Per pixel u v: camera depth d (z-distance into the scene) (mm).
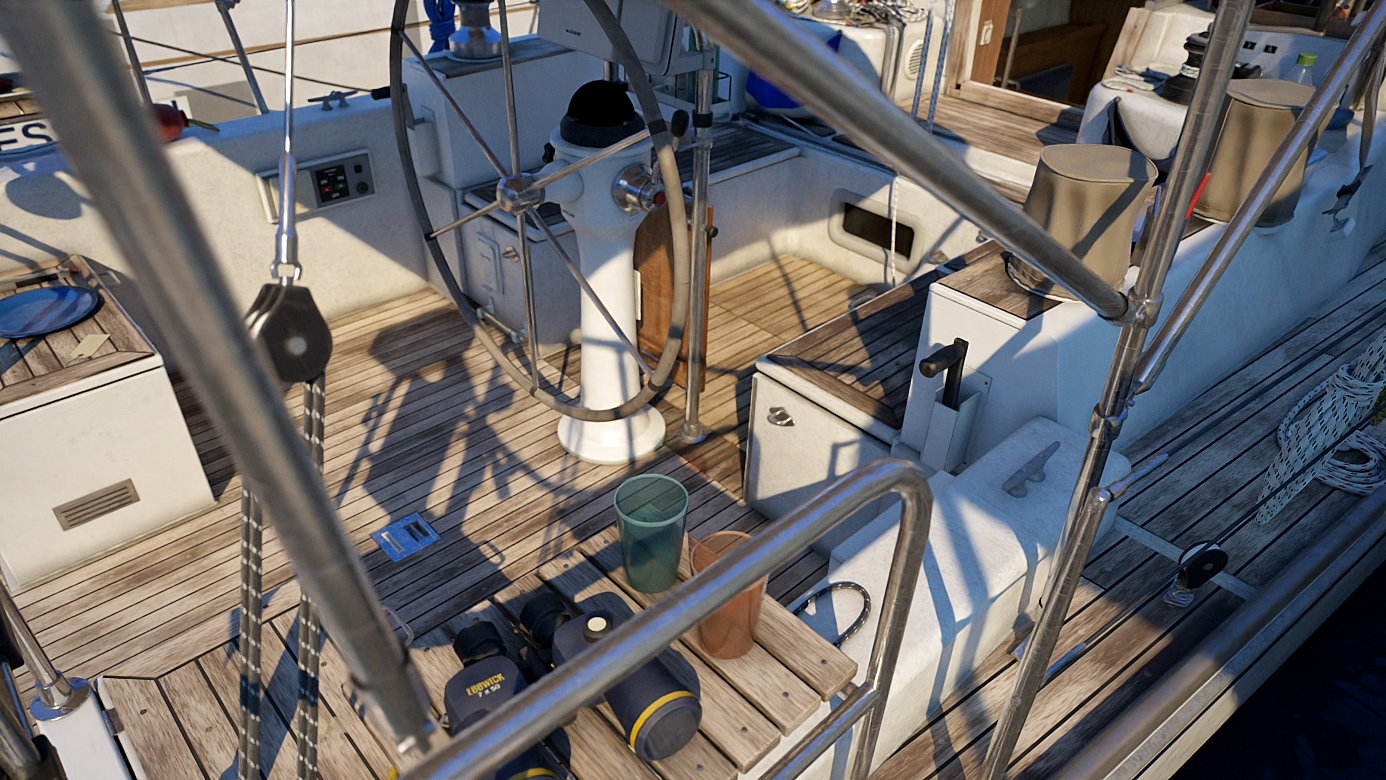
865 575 1198
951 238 2960
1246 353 1960
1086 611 1336
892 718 1090
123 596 1982
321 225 2838
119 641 1881
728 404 2655
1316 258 2094
